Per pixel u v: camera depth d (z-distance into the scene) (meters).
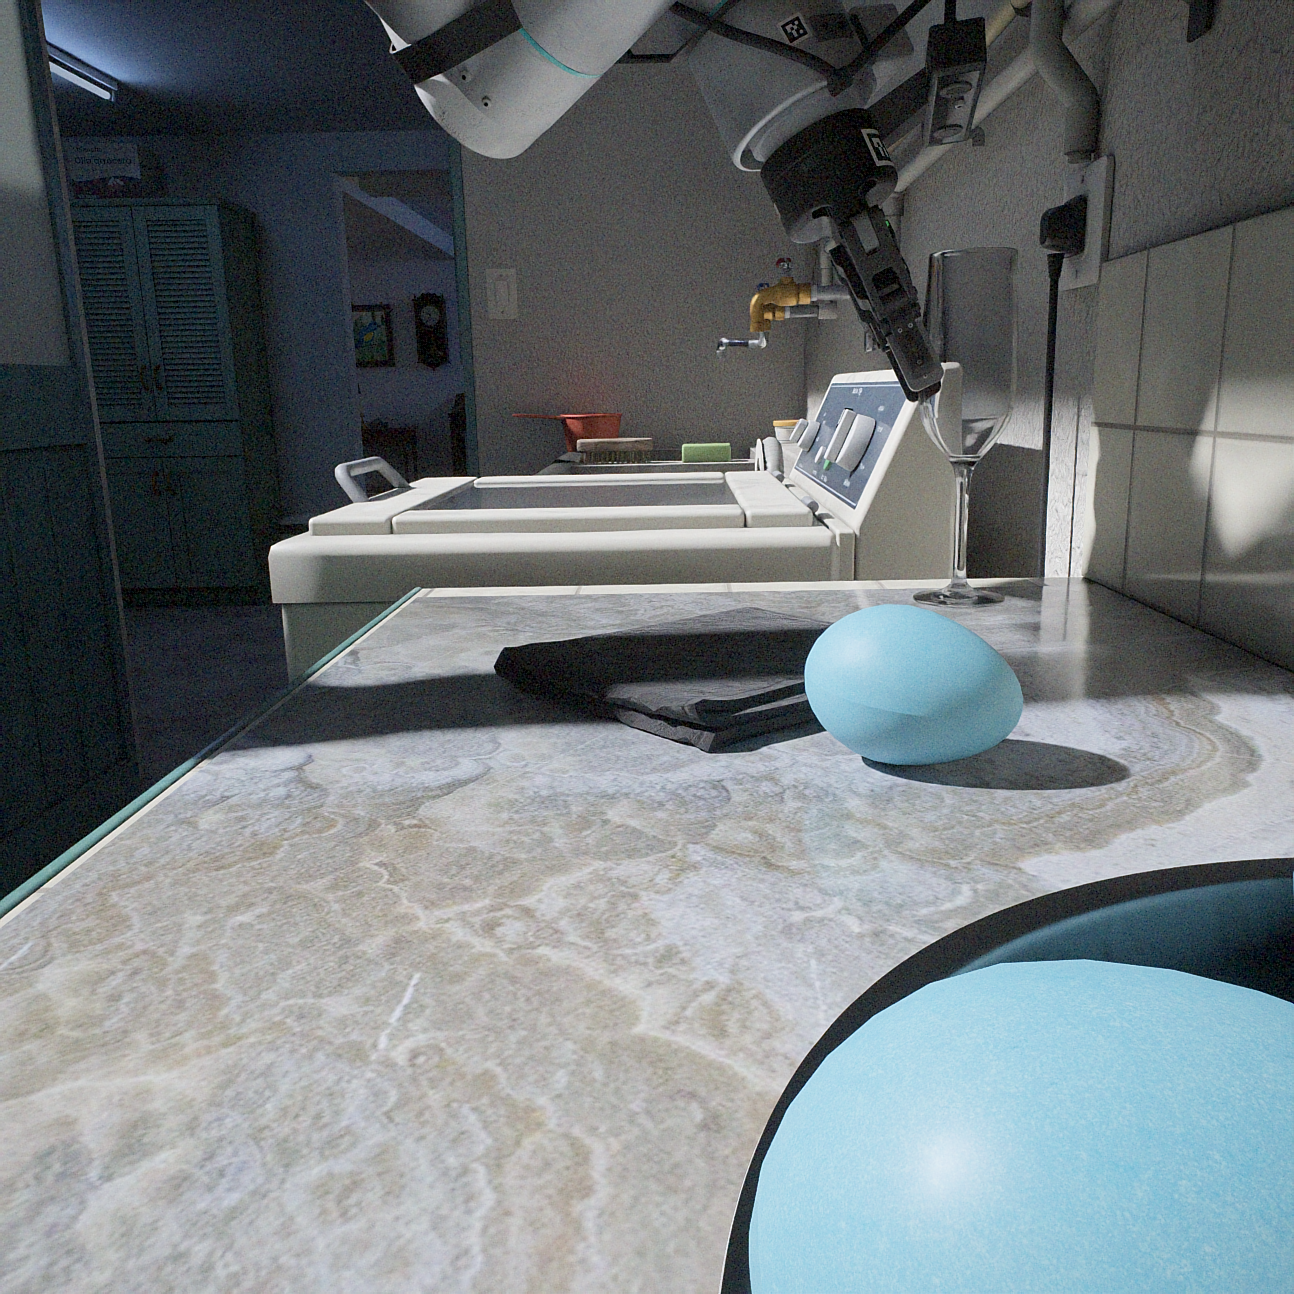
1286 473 0.550
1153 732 0.455
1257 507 0.578
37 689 2.527
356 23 3.970
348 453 5.922
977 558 1.159
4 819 2.402
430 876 0.335
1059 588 0.772
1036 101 0.957
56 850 2.583
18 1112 0.230
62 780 2.633
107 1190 0.206
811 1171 0.113
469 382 2.741
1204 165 0.658
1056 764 0.420
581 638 0.573
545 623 0.695
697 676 0.494
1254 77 0.602
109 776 2.821
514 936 0.297
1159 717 0.475
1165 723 0.467
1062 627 0.651
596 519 1.001
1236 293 0.597
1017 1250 0.096
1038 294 0.955
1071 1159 0.099
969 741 0.395
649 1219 0.195
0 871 2.376
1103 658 0.577
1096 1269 0.094
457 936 0.297
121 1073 0.242
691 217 2.646
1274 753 0.427
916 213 1.431
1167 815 0.369
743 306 2.686
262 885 0.331
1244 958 0.236
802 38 0.665
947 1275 0.098
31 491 2.528
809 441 1.387
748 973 0.275
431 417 9.965
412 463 10.057
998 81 0.968
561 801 0.393
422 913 0.311
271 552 0.969
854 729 0.403
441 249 8.942
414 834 0.367
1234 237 0.599
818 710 0.416
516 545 0.964
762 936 0.293
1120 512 0.754
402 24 0.673
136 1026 0.259
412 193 6.799
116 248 5.297
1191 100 0.674
